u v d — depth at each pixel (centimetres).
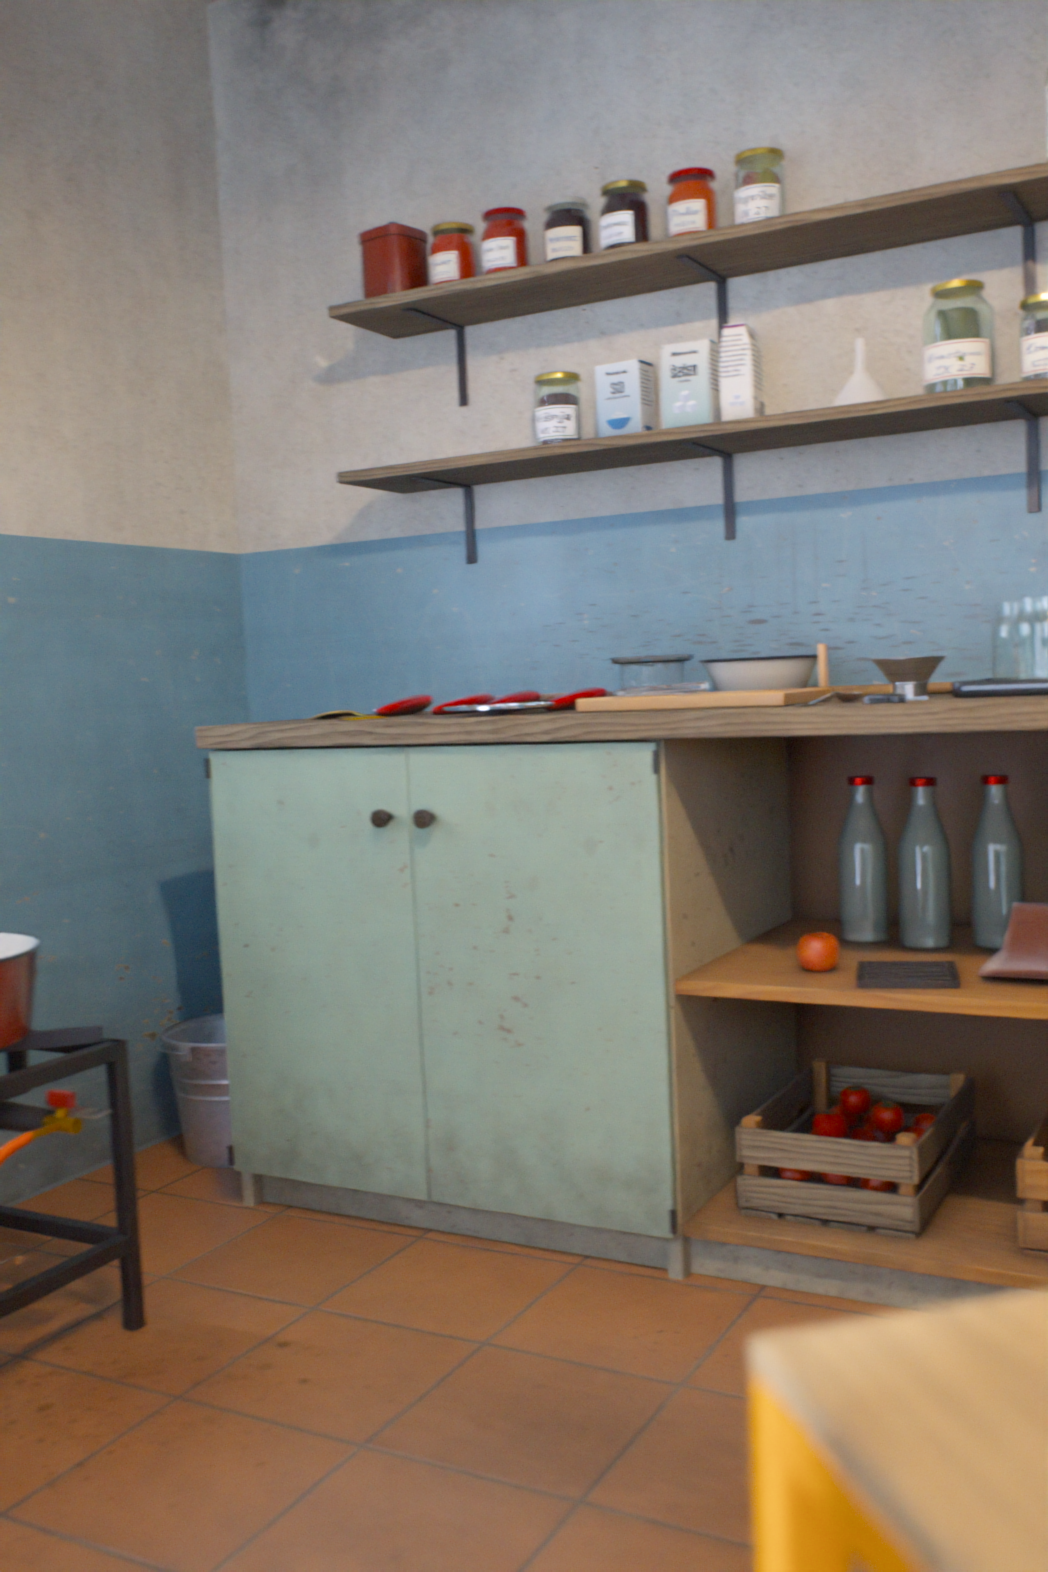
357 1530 162.0
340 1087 250.5
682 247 247.9
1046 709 187.9
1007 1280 201.2
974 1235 214.2
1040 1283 199.1
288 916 252.7
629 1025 222.8
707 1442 177.1
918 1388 58.0
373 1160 248.4
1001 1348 61.0
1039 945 213.5
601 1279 226.4
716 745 238.0
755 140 264.6
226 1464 177.1
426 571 306.1
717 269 262.2
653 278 266.3
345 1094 250.1
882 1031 265.2
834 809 265.9
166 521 308.5
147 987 302.9
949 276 250.5
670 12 270.2
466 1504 166.1
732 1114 243.7
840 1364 60.3
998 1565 46.4
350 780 243.9
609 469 284.0
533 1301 219.5
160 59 307.5
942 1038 260.0
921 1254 208.2
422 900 239.0
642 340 278.4
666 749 219.7
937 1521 49.0
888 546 259.4
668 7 270.3
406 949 241.4
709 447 261.1
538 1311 215.9
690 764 228.1
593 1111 227.1
